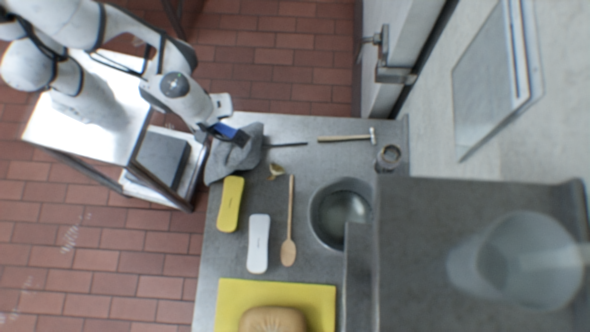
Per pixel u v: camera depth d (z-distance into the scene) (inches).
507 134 27.25
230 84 97.84
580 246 15.24
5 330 82.97
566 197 19.69
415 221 20.01
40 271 86.18
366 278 32.97
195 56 41.91
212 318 50.19
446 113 39.74
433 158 43.02
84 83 51.39
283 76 98.21
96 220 89.06
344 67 98.62
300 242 52.62
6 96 97.94
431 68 45.67
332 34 101.27
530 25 24.83
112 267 86.16
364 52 75.97
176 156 82.45
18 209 90.04
